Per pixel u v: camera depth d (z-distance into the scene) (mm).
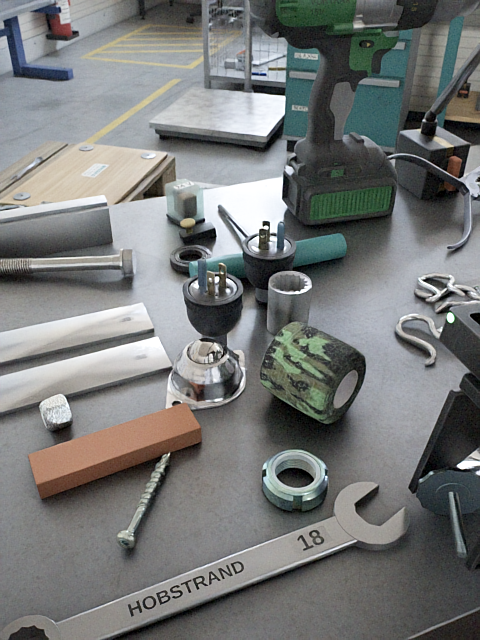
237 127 3030
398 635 297
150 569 324
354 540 331
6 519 348
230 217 622
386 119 2761
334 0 502
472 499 340
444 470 331
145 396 427
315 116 575
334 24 516
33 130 3265
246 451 388
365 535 333
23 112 3491
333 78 557
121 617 296
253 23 5318
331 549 327
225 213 632
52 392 424
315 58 2709
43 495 358
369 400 424
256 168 2875
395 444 393
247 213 644
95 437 380
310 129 587
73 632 290
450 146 644
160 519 348
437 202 665
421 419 410
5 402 417
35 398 420
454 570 324
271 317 473
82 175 2412
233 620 303
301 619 303
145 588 309
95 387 430
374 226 622
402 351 466
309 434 399
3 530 343
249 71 3457
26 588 316
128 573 322
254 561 320
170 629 299
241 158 2969
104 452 370
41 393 424
